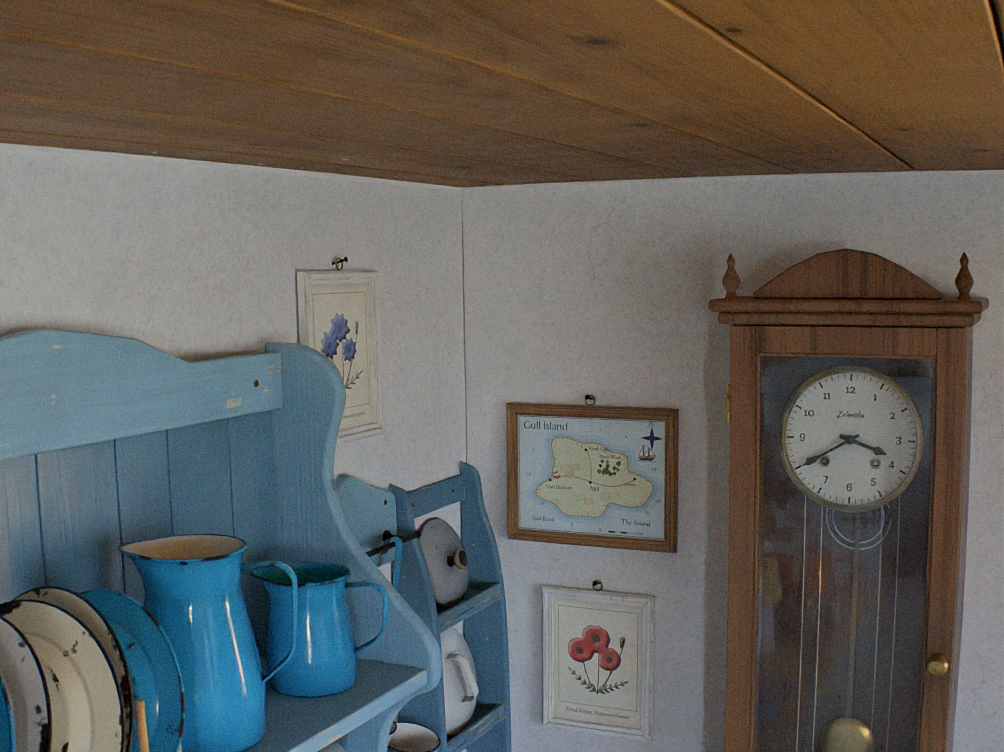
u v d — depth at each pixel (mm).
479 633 1839
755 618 1524
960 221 1511
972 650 1548
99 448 1099
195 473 1230
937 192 1521
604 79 786
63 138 1001
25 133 949
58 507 1050
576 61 715
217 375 1236
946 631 1414
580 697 1797
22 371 988
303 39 624
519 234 1786
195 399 1204
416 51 672
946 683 1418
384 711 1324
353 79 765
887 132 1089
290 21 576
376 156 1299
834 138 1145
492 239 1806
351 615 1330
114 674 841
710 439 1688
